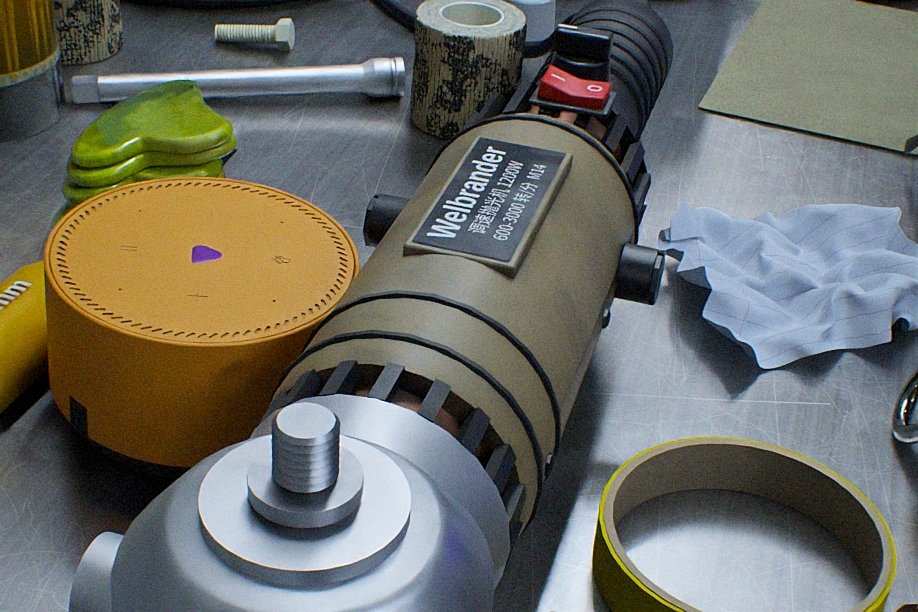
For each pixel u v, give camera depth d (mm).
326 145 622
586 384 485
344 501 286
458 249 391
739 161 634
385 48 714
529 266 396
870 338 509
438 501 305
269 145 618
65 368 417
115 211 444
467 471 331
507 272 387
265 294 417
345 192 587
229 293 415
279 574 278
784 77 712
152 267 421
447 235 397
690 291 540
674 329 517
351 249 444
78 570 318
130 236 433
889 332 509
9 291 455
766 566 415
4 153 597
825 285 526
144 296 409
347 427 327
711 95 688
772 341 503
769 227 556
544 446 369
